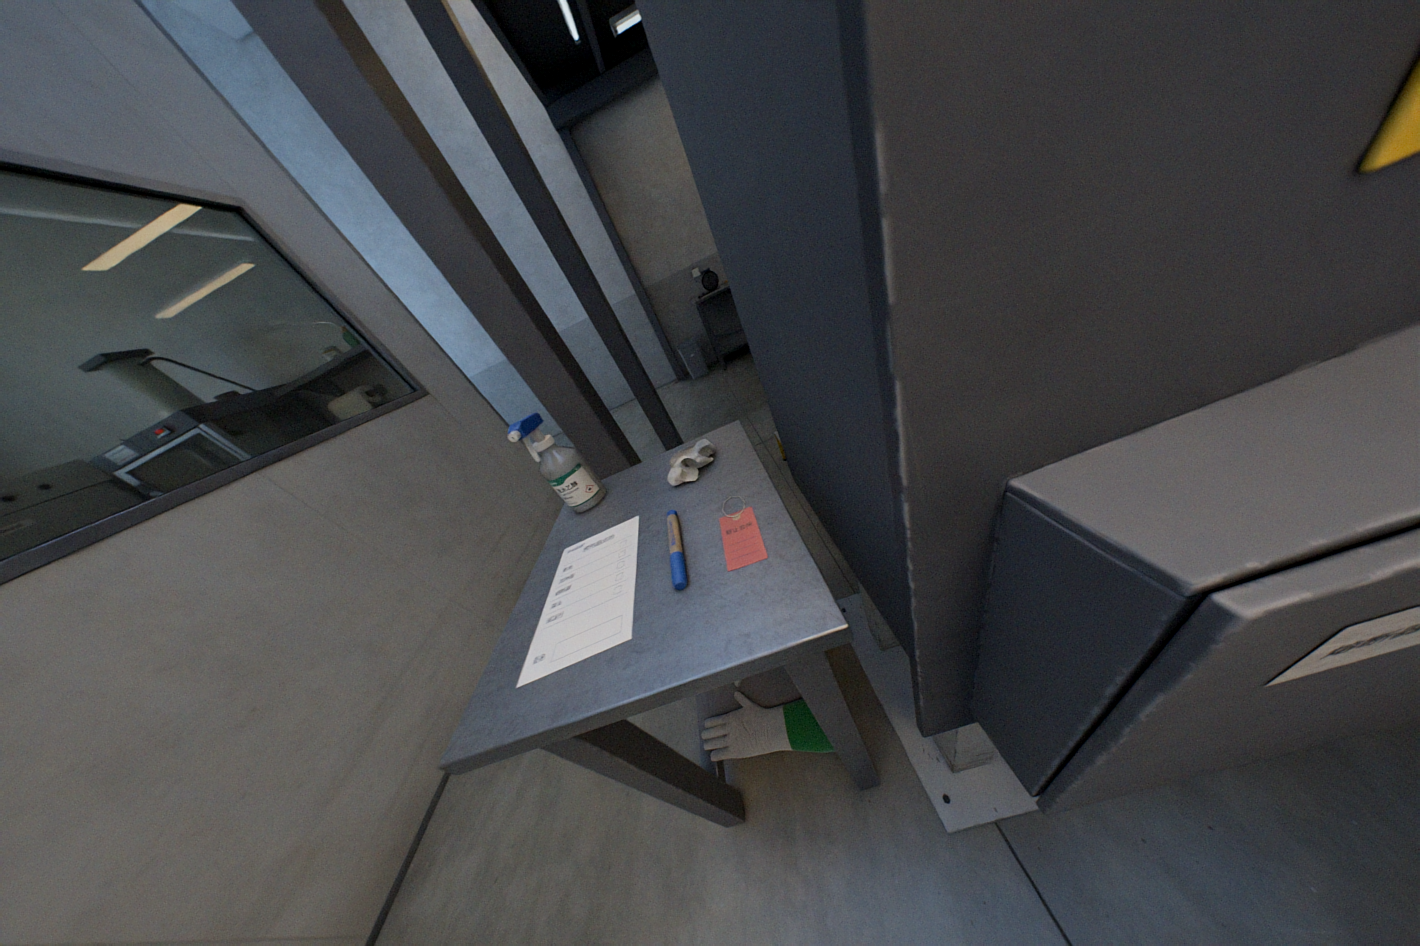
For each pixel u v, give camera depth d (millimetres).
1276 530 95
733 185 278
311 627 923
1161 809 532
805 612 276
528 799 929
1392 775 481
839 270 170
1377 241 106
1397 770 482
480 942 732
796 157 165
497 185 3053
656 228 3375
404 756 998
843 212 146
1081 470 133
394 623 1110
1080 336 111
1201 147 86
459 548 1446
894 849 607
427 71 2641
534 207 1142
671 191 3231
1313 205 97
